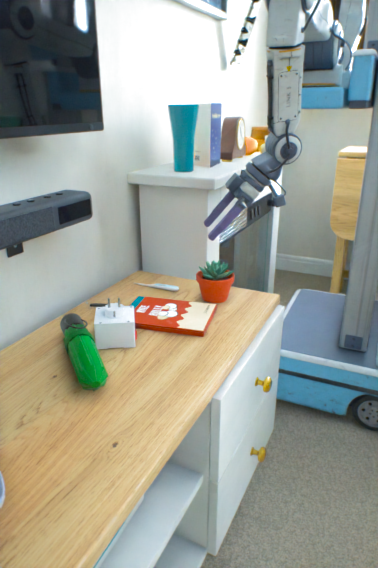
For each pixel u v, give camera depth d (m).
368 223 1.224
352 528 1.045
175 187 1.184
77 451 0.591
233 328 0.914
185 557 0.856
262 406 1.037
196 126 1.293
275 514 1.082
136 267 1.333
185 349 0.836
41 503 0.514
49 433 0.624
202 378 0.747
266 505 1.106
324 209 2.473
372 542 1.011
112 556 0.662
